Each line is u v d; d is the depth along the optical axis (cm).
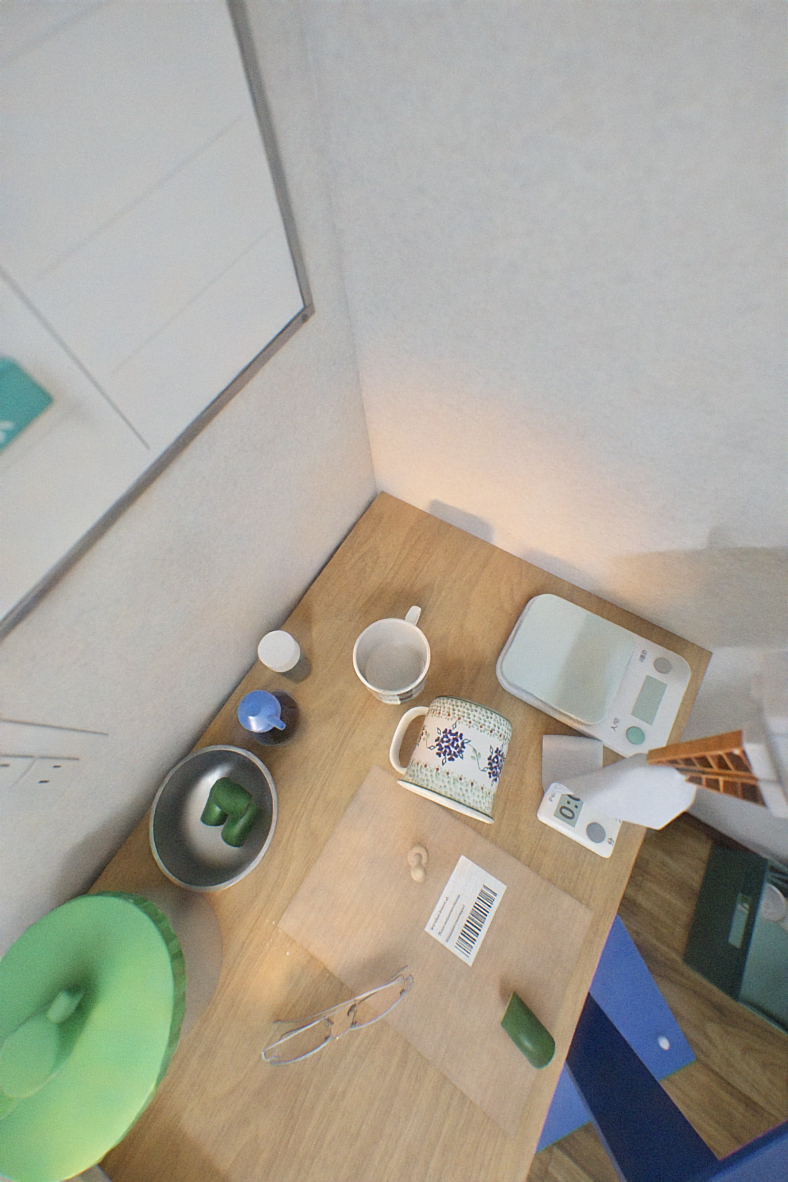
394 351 40.6
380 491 64.0
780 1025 101.2
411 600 56.6
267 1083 39.9
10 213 17.8
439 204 28.3
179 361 26.8
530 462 42.7
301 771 49.7
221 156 23.5
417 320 36.4
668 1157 52.4
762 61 18.1
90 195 19.6
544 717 50.0
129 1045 32.7
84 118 18.4
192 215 23.5
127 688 38.1
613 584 51.3
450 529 60.2
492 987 40.8
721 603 44.0
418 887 44.2
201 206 23.7
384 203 30.2
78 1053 32.8
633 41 19.3
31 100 17.0
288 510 46.7
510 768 48.2
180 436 29.4
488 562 57.9
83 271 20.6
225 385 30.7
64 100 17.7
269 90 24.9
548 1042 37.5
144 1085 31.8
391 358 41.5
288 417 39.4
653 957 107.7
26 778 32.4
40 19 16.3
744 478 32.1
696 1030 102.5
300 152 28.2
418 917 43.3
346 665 54.0
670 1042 101.1
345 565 59.3
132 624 35.0
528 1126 37.7
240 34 21.6
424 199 28.6
